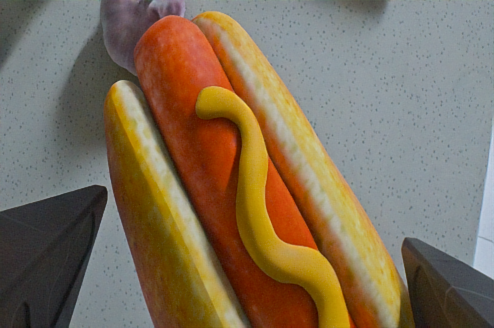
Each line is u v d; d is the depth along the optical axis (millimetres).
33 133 282
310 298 81
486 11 261
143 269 95
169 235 87
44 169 277
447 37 262
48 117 282
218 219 87
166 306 90
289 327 81
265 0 278
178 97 91
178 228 87
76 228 86
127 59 252
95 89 282
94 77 283
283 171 95
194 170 89
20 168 279
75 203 95
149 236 91
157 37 96
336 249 88
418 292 85
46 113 283
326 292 79
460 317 67
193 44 95
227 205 86
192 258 85
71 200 96
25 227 80
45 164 277
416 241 94
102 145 275
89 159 275
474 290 71
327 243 89
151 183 90
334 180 93
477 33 260
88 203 96
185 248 85
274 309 82
